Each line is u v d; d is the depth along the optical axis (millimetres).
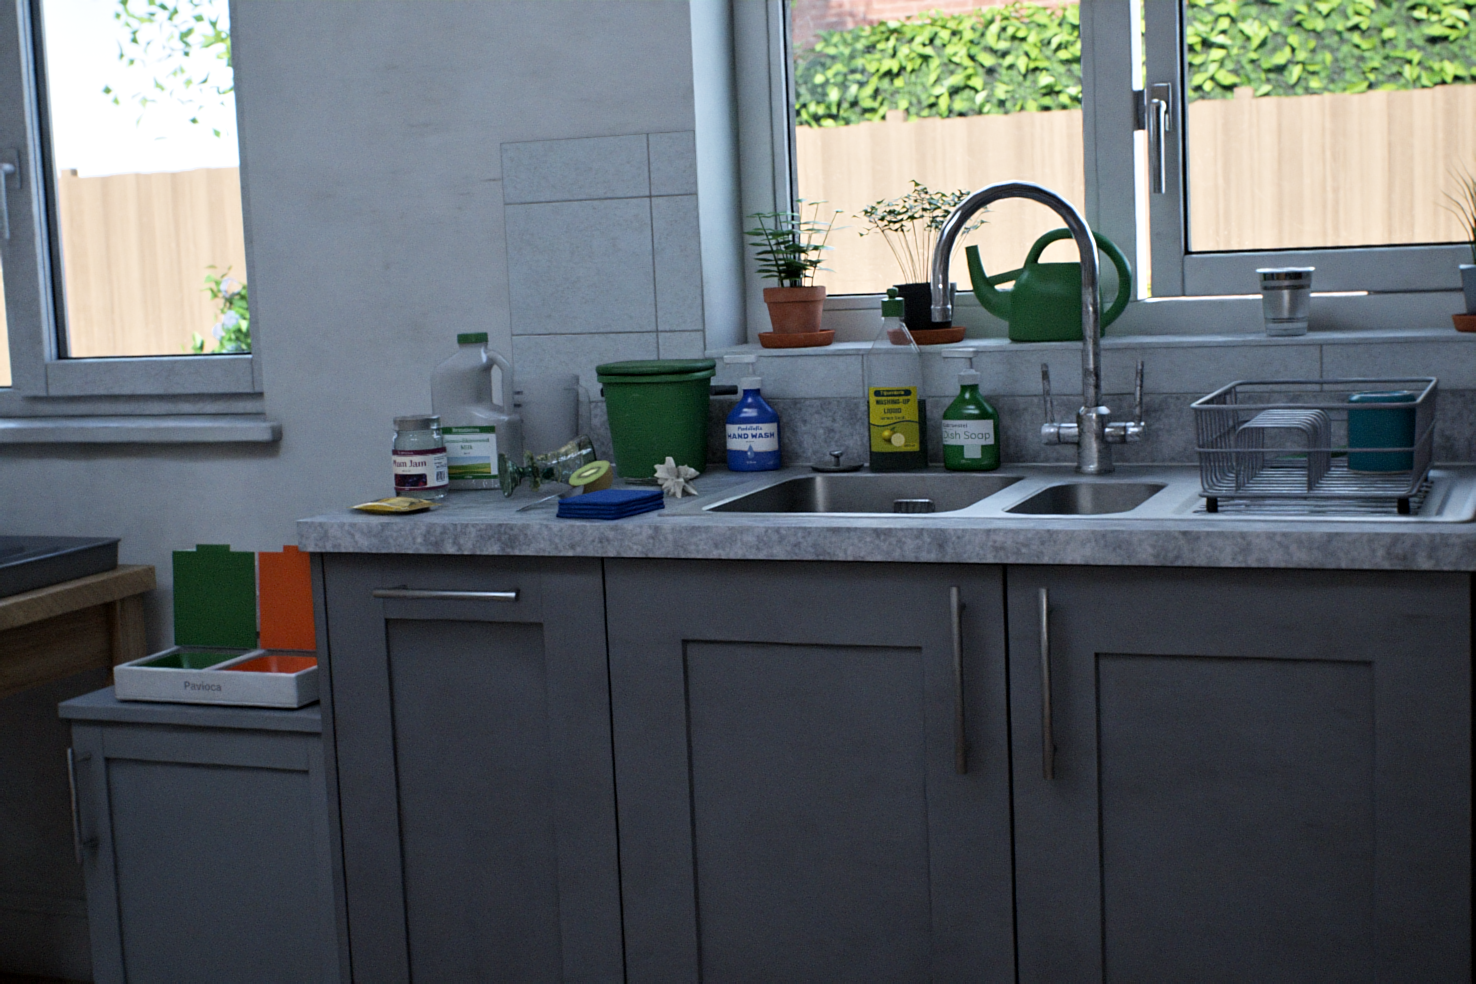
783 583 2463
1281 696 2271
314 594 2711
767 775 2510
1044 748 2338
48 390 3706
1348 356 2761
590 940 2624
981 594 2375
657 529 2495
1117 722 2343
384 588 2671
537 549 2558
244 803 2953
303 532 2681
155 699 2993
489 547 2583
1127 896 2364
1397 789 2231
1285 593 2249
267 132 3339
